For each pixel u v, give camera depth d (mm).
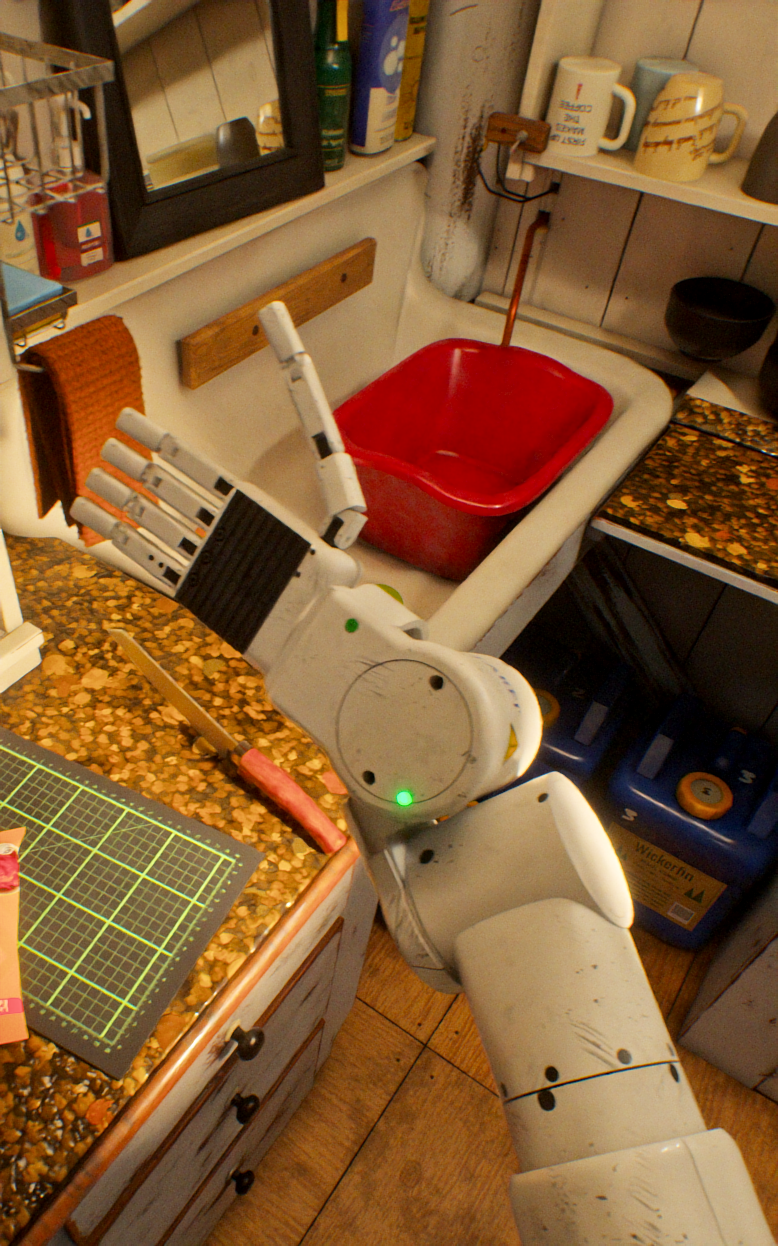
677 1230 320
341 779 419
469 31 1269
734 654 1685
